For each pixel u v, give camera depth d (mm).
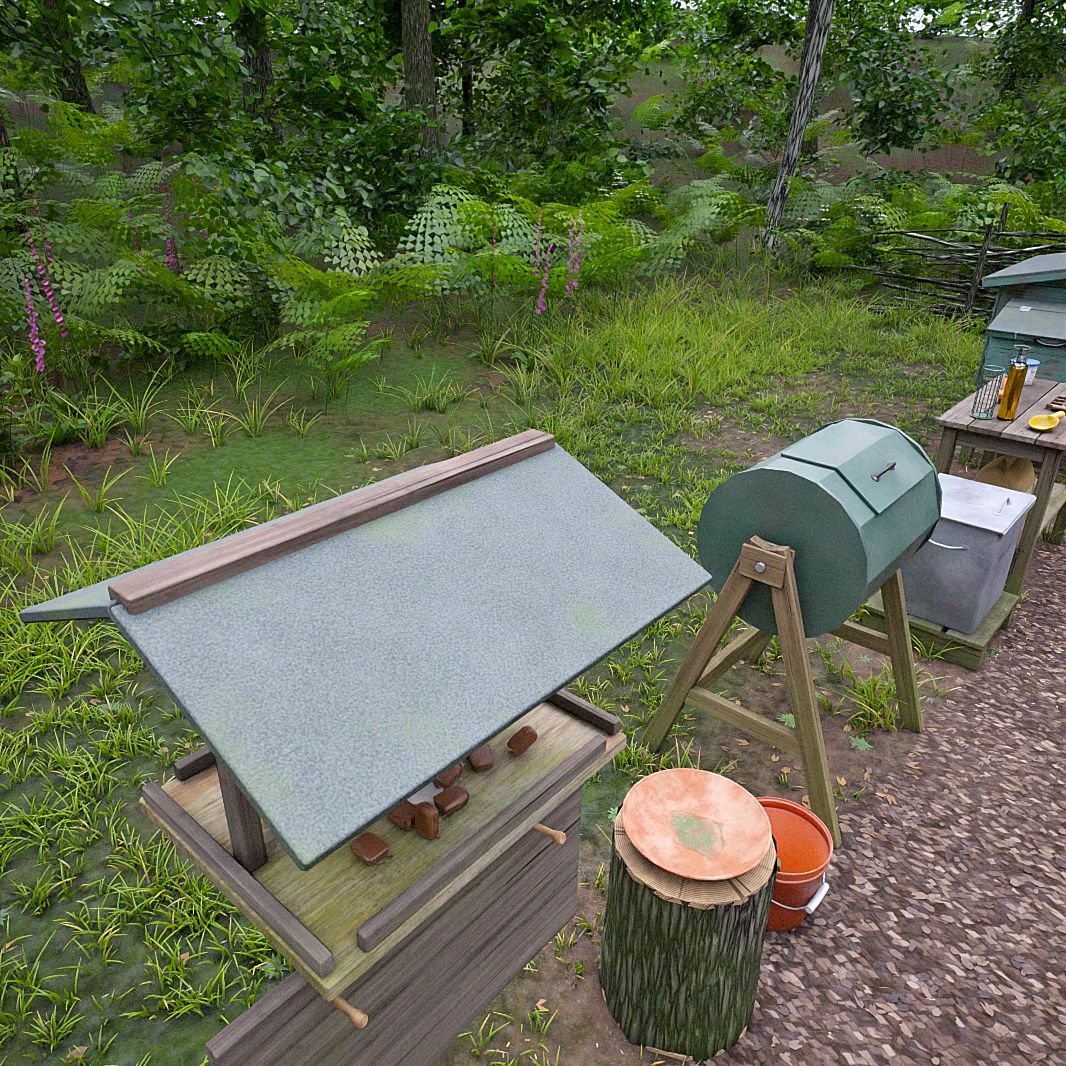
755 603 2326
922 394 6204
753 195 16412
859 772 2616
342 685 703
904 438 2447
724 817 1810
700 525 2363
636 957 1761
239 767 624
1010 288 4574
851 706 2910
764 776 2593
